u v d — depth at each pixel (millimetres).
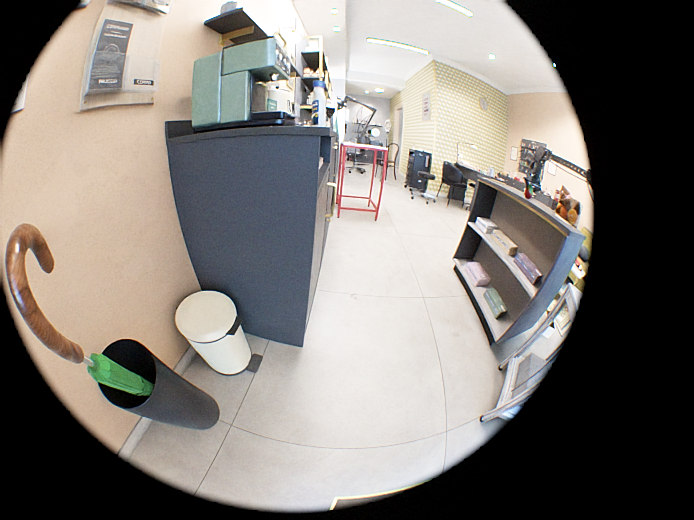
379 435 267
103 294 273
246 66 369
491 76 1390
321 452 240
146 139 396
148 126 389
